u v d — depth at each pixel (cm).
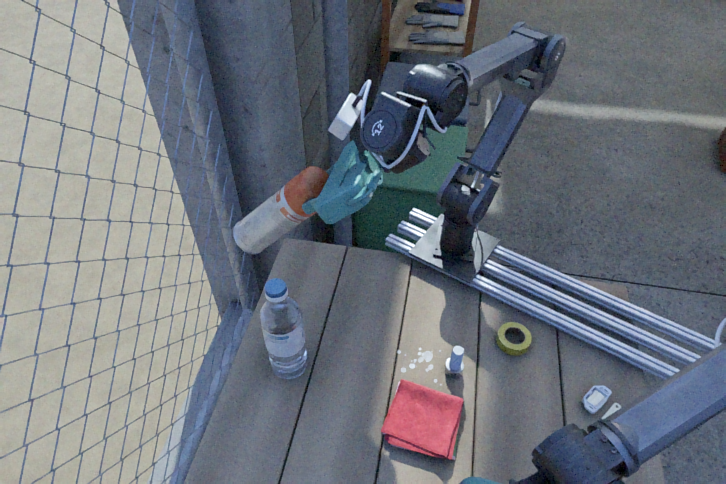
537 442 82.4
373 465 80.0
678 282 214.3
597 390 87.4
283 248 111.4
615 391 88.3
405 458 80.8
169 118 122.7
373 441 82.6
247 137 122.2
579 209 244.7
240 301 170.6
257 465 80.1
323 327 97.7
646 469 79.5
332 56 127.7
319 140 176.6
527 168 265.9
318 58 161.3
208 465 80.2
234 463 80.4
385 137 66.4
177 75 113.9
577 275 217.7
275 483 78.3
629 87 319.4
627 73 331.0
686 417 51.7
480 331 96.8
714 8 396.7
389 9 224.8
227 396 88.0
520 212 243.5
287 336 80.7
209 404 137.6
